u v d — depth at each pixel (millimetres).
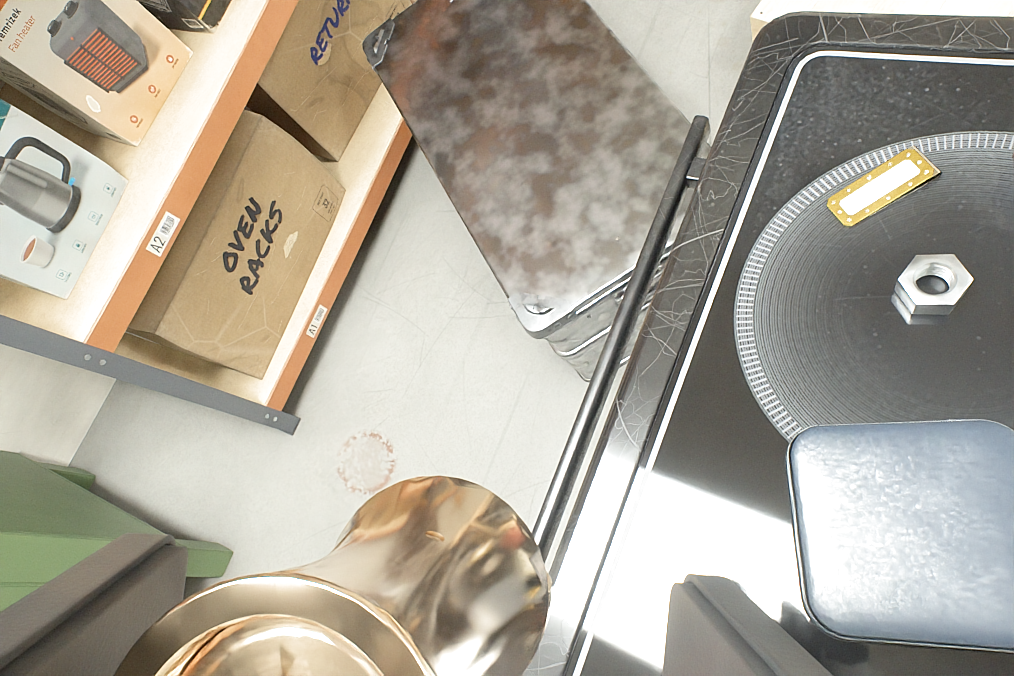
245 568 1592
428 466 1512
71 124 1393
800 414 417
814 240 448
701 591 93
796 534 363
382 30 1478
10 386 1706
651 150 1164
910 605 327
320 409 1660
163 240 1252
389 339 1656
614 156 1186
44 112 1436
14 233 1141
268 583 71
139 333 1403
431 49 1419
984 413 386
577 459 555
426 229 1723
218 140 1292
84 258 1240
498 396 1507
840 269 436
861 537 342
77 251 1227
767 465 415
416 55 1428
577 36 1297
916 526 335
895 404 402
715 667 82
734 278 458
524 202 1221
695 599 91
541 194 1214
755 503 410
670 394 448
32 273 1176
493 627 104
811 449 362
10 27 1092
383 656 69
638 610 414
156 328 1344
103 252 1241
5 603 1181
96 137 1353
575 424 558
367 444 1584
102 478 1827
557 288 1143
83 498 1535
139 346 1767
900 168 438
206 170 1287
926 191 434
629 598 418
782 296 443
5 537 1157
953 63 454
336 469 1591
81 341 1187
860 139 459
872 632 330
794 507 358
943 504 335
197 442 1758
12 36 1098
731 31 1594
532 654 127
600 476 445
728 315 451
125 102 1261
